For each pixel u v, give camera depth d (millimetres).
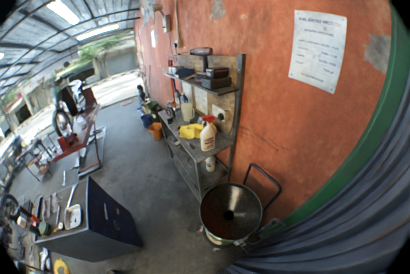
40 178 1371
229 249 964
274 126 626
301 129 491
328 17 186
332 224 200
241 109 800
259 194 936
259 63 551
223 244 860
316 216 357
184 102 1251
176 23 975
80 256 444
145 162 1979
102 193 791
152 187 1606
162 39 1458
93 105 2441
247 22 479
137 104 4077
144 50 2683
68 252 352
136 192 1528
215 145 938
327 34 228
